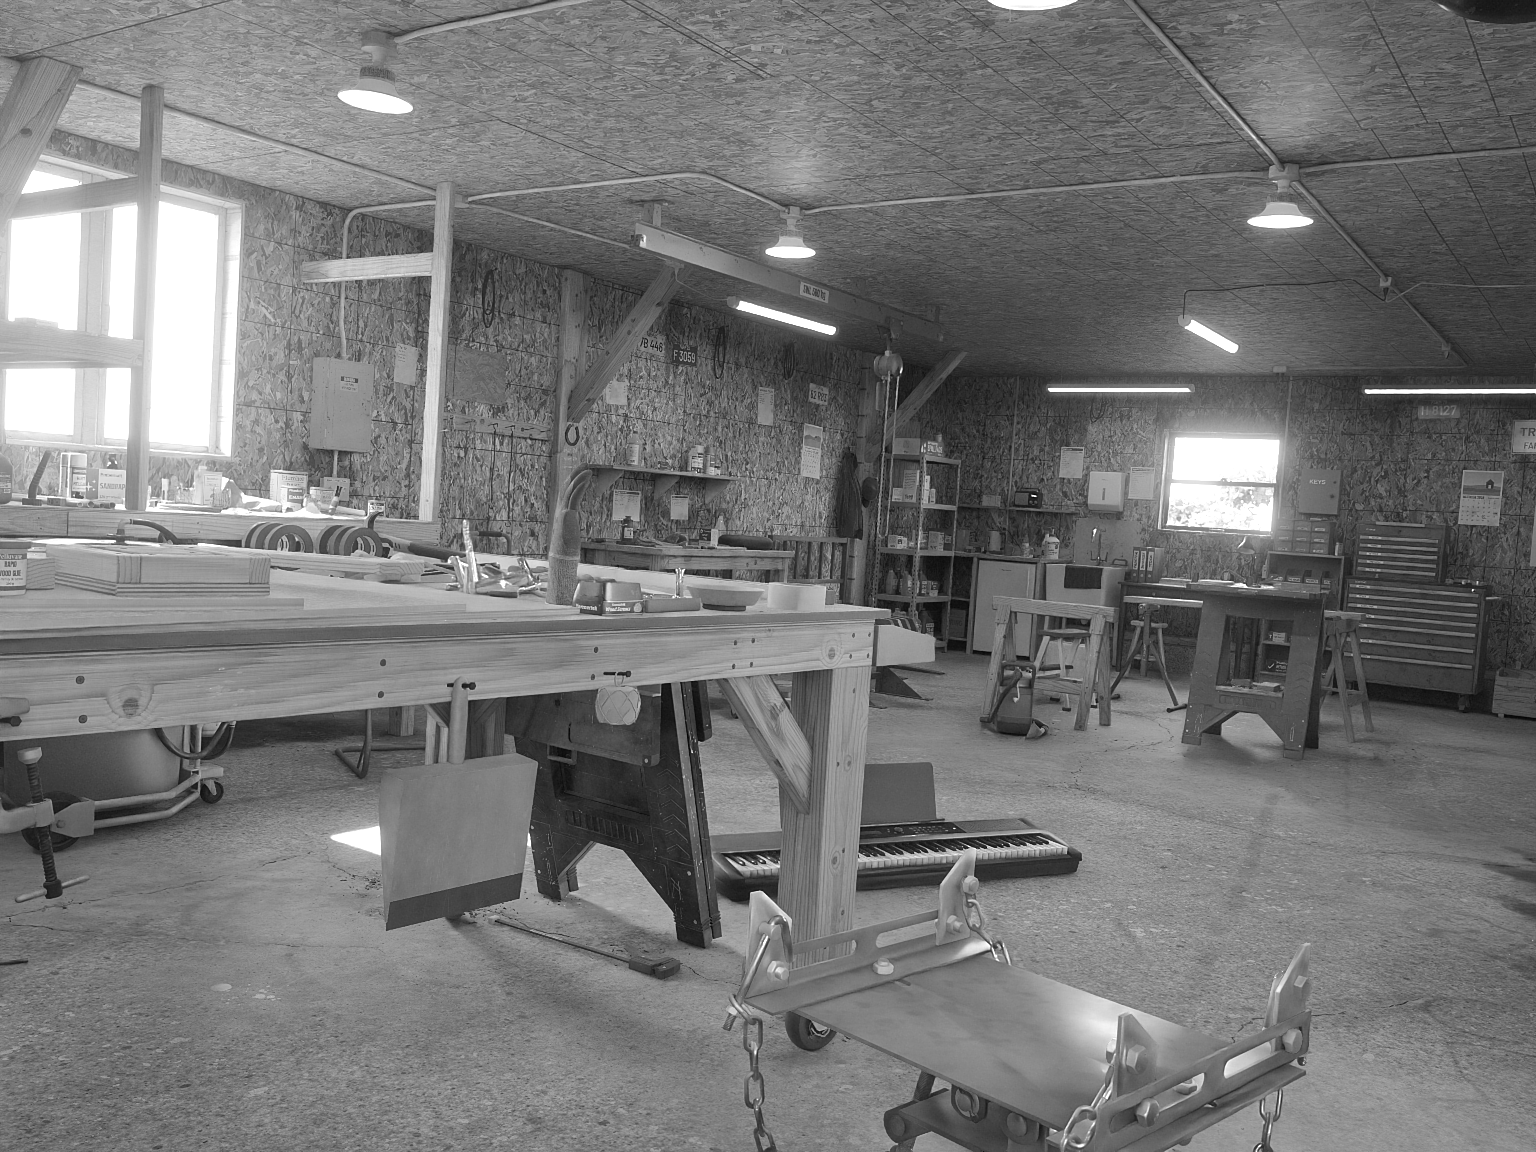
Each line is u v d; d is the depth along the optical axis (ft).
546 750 12.100
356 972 10.385
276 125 17.572
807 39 13.094
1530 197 17.047
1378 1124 8.854
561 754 12.227
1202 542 37.845
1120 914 13.357
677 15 12.683
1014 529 41.023
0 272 18.096
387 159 19.002
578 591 7.344
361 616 6.008
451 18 13.161
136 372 16.369
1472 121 14.232
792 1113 8.444
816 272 25.631
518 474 26.536
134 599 5.209
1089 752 23.094
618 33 13.272
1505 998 11.572
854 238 22.285
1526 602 33.397
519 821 6.585
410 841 6.077
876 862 13.641
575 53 13.952
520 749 12.339
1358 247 20.309
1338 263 21.737
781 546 34.650
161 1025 9.150
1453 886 15.386
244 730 20.003
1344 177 16.695
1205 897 14.204
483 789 6.361
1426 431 34.630
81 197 17.030
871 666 9.554
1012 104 14.691
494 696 6.643
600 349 28.230
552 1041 9.316
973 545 41.720
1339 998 11.289
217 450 21.392
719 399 31.872
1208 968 11.852
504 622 6.586
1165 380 38.400
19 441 18.451
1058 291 25.978
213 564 5.534
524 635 6.762
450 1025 9.477
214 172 20.537
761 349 33.144
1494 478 33.764
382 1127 7.903
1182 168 16.773
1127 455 39.035
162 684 5.302
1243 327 28.825
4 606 4.869
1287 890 14.717
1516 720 31.837
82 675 5.055
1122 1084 2.849
